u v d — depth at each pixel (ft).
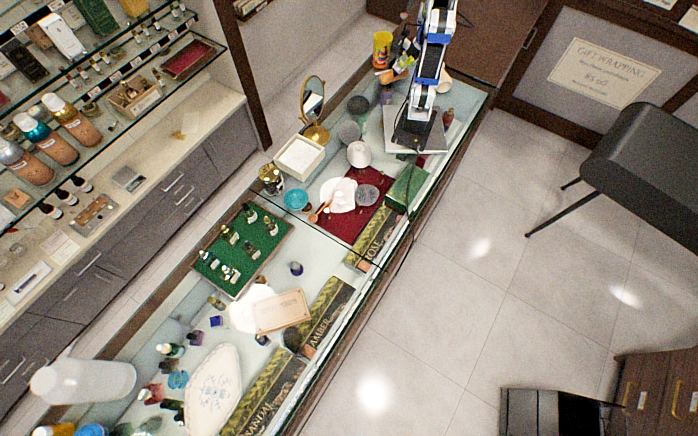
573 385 5.388
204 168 6.108
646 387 4.545
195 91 5.962
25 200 3.746
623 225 6.753
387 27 9.554
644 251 6.496
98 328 5.672
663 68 5.641
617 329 5.804
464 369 5.482
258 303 2.974
